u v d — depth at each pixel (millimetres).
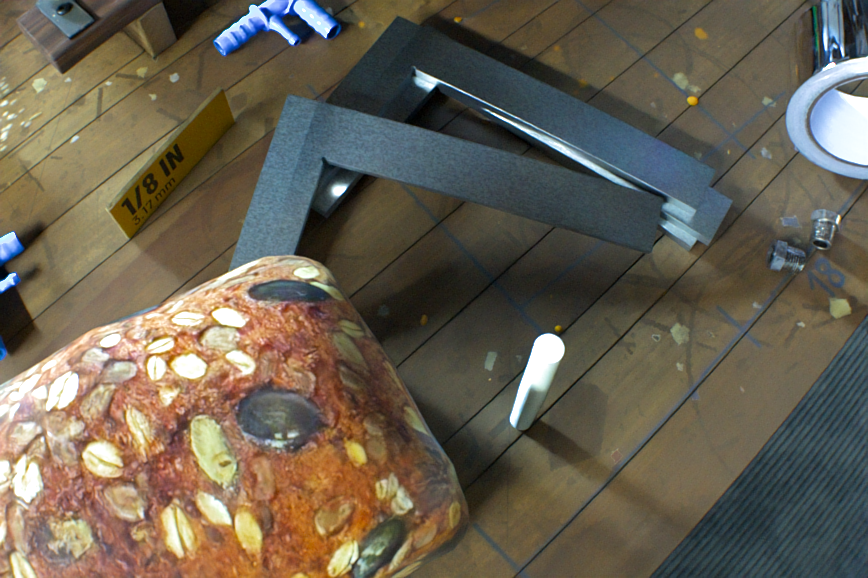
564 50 452
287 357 254
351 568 236
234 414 242
